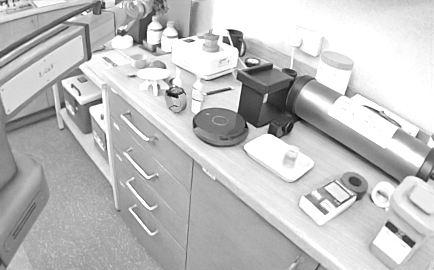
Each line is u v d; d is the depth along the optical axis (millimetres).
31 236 1484
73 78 2013
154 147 973
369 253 560
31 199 539
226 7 1333
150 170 1054
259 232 720
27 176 548
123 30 969
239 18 1303
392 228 502
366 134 727
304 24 1082
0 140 471
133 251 1529
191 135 808
